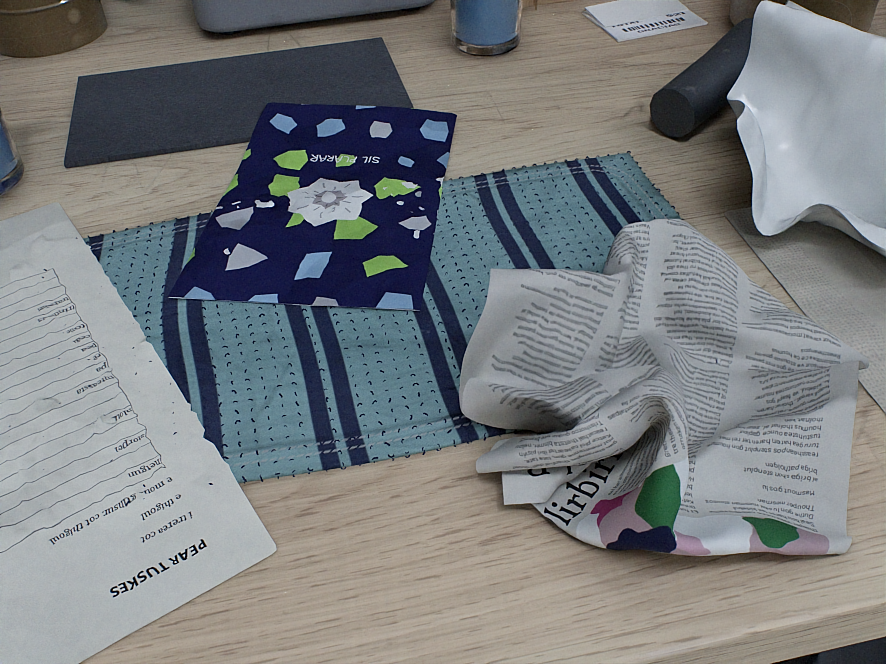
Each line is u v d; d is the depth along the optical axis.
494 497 0.338
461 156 0.528
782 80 0.474
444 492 0.340
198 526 0.330
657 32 0.649
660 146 0.530
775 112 0.481
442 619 0.300
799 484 0.325
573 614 0.300
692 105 0.508
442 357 0.394
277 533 0.329
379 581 0.312
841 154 0.454
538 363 0.366
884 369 0.381
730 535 0.297
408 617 0.301
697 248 0.399
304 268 0.443
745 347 0.381
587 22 0.671
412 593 0.308
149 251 0.459
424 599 0.306
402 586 0.310
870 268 0.434
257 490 0.344
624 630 0.295
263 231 0.469
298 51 0.638
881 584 0.305
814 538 0.308
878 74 0.423
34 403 0.376
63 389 0.385
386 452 0.353
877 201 0.440
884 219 0.440
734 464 0.334
